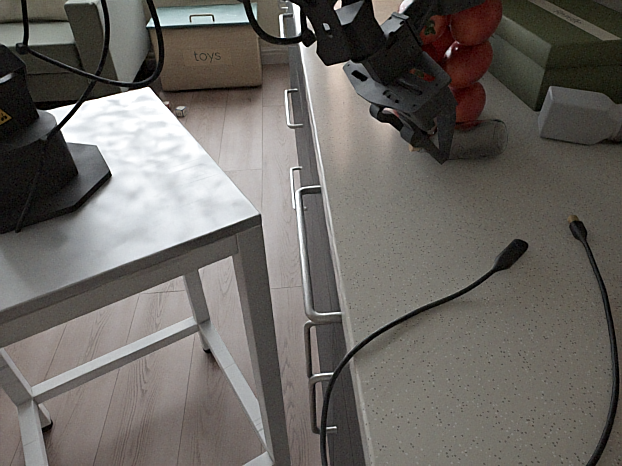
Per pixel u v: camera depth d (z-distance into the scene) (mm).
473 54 525
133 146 745
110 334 1438
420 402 306
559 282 384
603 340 340
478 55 527
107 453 1160
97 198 639
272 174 2098
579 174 503
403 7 510
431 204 467
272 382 827
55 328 1459
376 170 516
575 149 542
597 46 568
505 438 287
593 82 602
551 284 383
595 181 493
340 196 480
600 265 398
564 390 310
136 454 1157
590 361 327
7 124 601
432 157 534
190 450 1162
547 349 335
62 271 532
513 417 297
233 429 1202
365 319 358
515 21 631
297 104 1518
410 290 380
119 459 1148
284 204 1927
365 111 625
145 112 836
